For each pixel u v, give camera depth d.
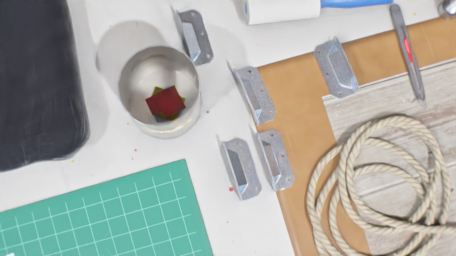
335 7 0.913
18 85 0.862
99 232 0.880
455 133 0.907
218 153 0.901
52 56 0.857
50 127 0.833
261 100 0.911
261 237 0.884
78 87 0.865
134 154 0.900
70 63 0.863
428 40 0.929
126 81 0.845
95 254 0.875
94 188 0.889
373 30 0.931
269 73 0.919
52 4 0.873
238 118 0.909
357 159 0.900
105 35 0.926
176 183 0.891
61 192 0.891
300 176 0.897
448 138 0.906
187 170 0.894
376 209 0.890
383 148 0.903
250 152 0.902
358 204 0.881
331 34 0.929
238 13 0.933
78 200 0.886
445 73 0.921
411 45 0.928
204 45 0.923
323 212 0.889
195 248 0.878
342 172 0.877
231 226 0.886
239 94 0.914
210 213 0.888
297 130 0.907
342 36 0.929
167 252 0.876
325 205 0.891
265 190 0.894
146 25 0.929
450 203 0.891
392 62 0.923
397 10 0.926
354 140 0.887
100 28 0.928
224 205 0.890
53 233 0.879
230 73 0.919
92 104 0.910
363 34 0.930
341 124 0.908
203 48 0.923
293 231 0.885
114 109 0.909
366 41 0.928
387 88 0.916
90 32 0.927
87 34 0.926
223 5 0.934
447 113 0.912
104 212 0.884
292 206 0.890
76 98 0.854
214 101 0.912
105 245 0.877
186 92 0.911
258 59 0.922
